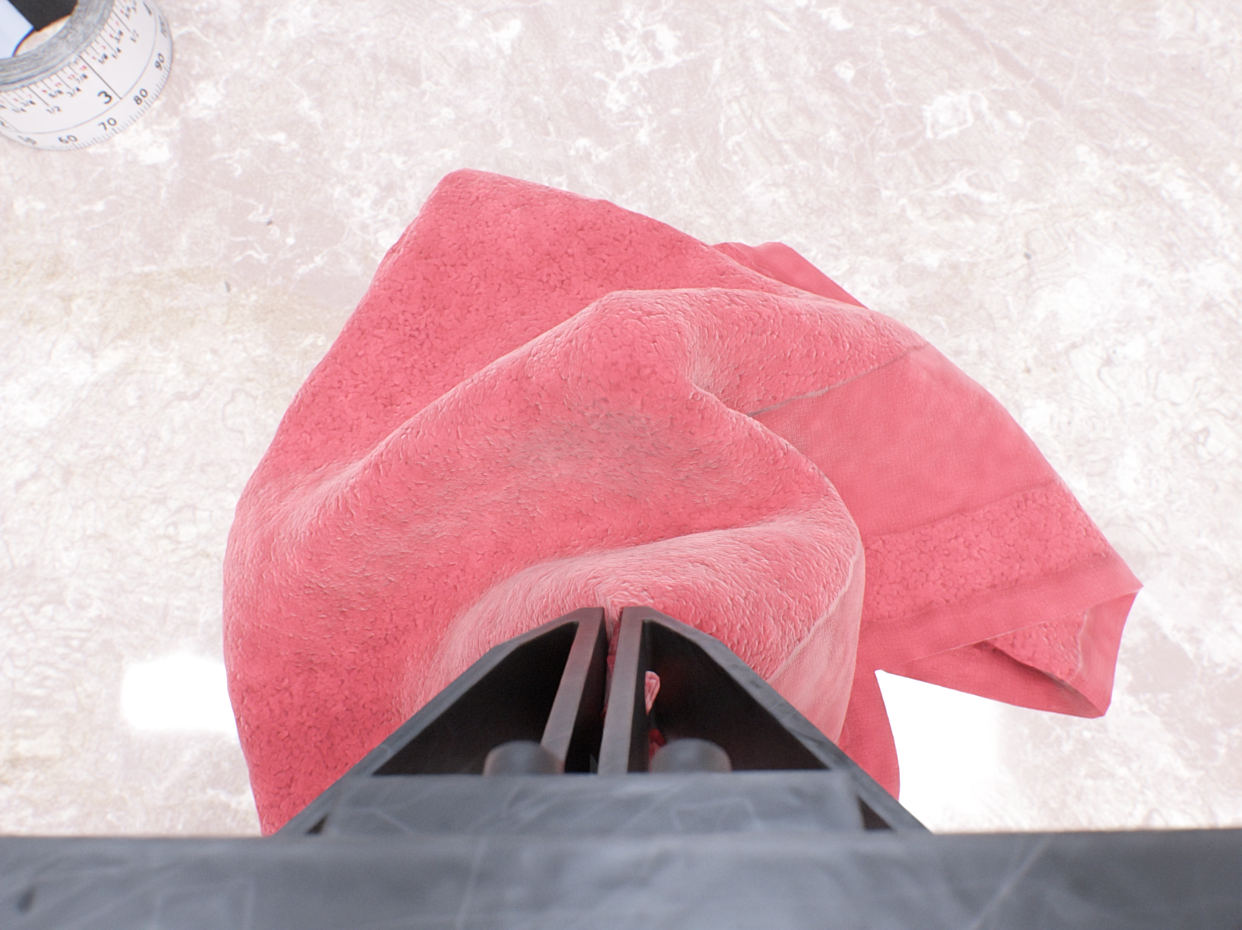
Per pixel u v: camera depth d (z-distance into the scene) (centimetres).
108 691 19.8
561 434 15.5
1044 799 18.4
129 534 20.8
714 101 23.3
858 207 22.3
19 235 23.1
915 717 19.0
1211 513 19.9
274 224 22.8
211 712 19.6
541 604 12.2
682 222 22.4
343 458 19.4
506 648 8.5
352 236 22.7
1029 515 18.6
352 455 19.5
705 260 20.8
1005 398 20.8
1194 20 23.4
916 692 19.1
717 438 14.8
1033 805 18.4
